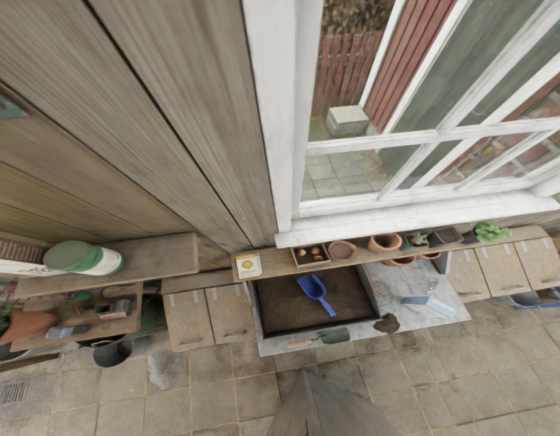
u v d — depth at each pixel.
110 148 0.254
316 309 0.924
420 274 1.046
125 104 0.206
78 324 0.880
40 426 1.406
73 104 0.199
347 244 0.780
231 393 1.493
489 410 1.451
